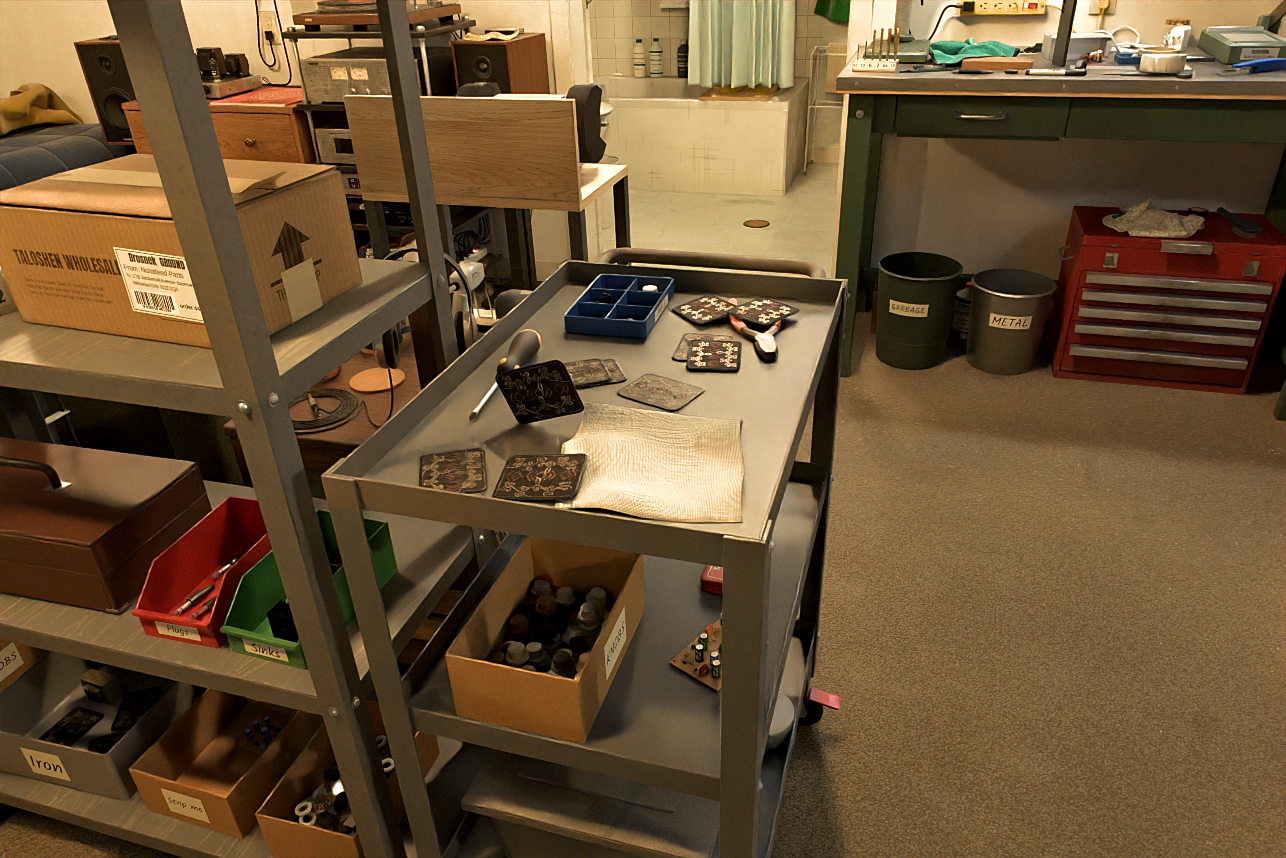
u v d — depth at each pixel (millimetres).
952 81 2222
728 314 1160
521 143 1560
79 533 1080
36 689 1459
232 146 3165
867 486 2211
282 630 1056
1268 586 1841
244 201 844
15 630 1111
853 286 2583
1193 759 1479
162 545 1174
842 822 1399
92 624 1106
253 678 1016
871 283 3073
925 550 1984
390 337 1306
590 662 931
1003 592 1854
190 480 1210
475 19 3131
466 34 2887
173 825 1296
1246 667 1651
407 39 942
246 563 1092
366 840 1105
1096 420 2453
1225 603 1802
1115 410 2497
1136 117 2204
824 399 1298
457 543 1225
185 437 1537
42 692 1470
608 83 5130
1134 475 2213
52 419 1467
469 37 2886
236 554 1215
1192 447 2316
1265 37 2275
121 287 873
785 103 4273
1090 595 1836
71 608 1134
